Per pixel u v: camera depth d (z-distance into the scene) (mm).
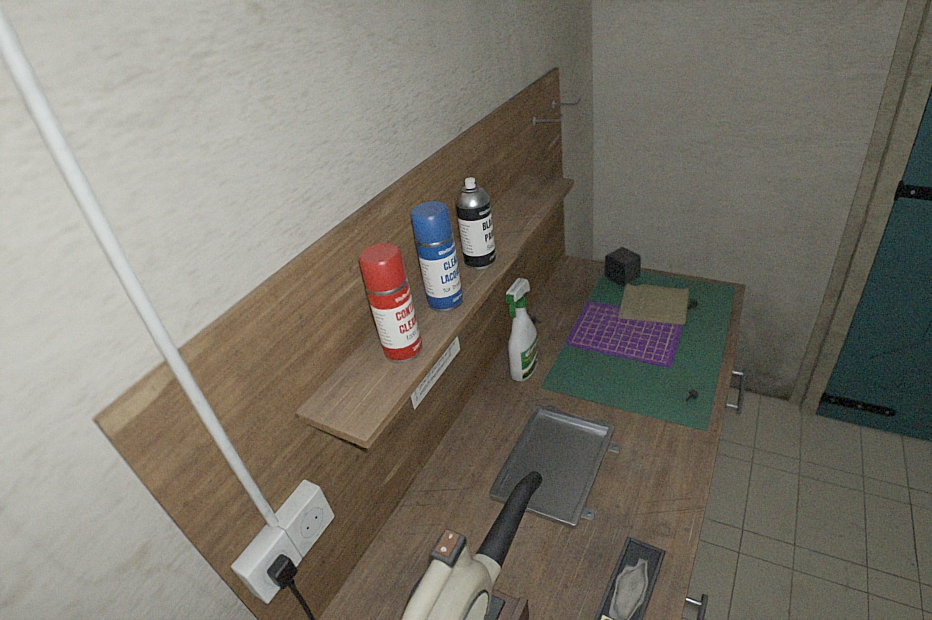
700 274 2127
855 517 1769
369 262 771
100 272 530
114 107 509
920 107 1390
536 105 1425
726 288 1609
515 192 1346
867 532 1716
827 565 1654
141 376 594
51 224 478
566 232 1926
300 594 823
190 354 629
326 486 919
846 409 2061
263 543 767
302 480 858
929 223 1551
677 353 1413
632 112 1893
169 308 612
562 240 1839
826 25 1445
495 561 889
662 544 996
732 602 1620
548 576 981
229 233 670
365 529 1058
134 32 509
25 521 498
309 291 796
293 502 822
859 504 1805
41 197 466
